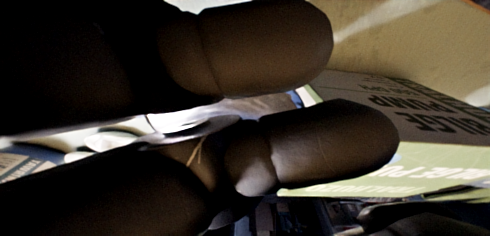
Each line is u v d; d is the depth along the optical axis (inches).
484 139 2.70
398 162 2.95
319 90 3.66
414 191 5.08
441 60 5.51
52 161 9.76
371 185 4.32
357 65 5.61
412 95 4.36
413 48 5.13
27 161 8.81
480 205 185.05
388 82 5.28
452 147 2.47
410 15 4.35
